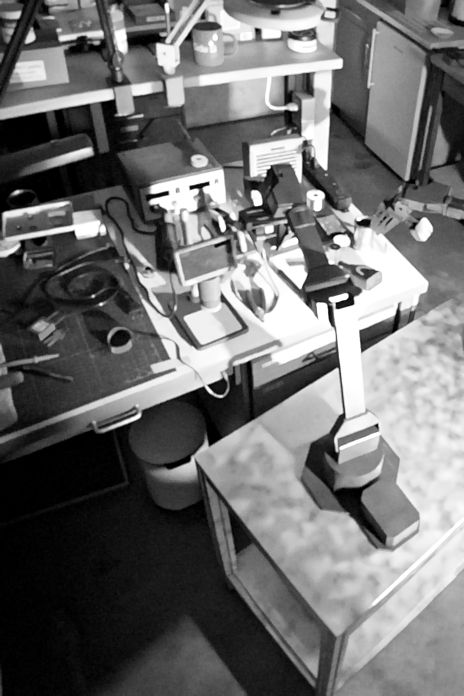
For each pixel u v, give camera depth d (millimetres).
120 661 1518
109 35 1250
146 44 1496
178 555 1766
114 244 1530
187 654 1562
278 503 1189
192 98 3489
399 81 3225
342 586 1089
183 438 1692
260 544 1123
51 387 1182
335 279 1124
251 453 1261
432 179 3317
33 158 1047
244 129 3703
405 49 3096
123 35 1414
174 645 1573
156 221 1629
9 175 1027
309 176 1882
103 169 1666
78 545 1724
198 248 1202
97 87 1306
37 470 1796
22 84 1243
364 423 1165
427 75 3070
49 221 1483
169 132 2866
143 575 1700
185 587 1699
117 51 1282
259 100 3767
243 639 1622
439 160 3510
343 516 1191
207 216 1682
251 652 1599
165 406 1761
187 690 1497
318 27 1716
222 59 1480
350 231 1726
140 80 1360
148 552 1754
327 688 1309
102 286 1414
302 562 1110
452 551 1776
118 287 1404
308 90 1876
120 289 1402
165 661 1538
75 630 1483
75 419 1155
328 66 1622
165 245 1401
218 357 1319
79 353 1258
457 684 1625
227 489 1192
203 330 1351
